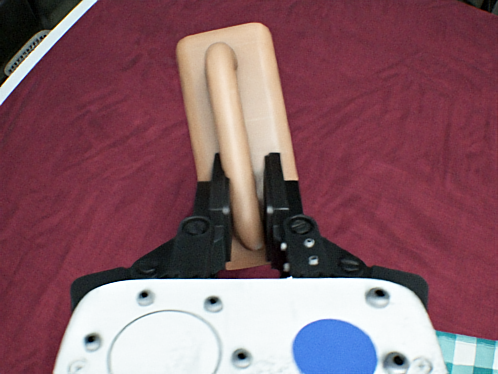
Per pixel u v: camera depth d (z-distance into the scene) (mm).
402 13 549
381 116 458
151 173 435
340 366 88
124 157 447
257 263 199
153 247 393
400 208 401
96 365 89
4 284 378
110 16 574
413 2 562
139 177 433
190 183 427
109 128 468
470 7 557
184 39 195
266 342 94
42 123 479
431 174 419
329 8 557
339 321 99
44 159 452
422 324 99
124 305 105
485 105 462
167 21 558
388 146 438
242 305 105
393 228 391
